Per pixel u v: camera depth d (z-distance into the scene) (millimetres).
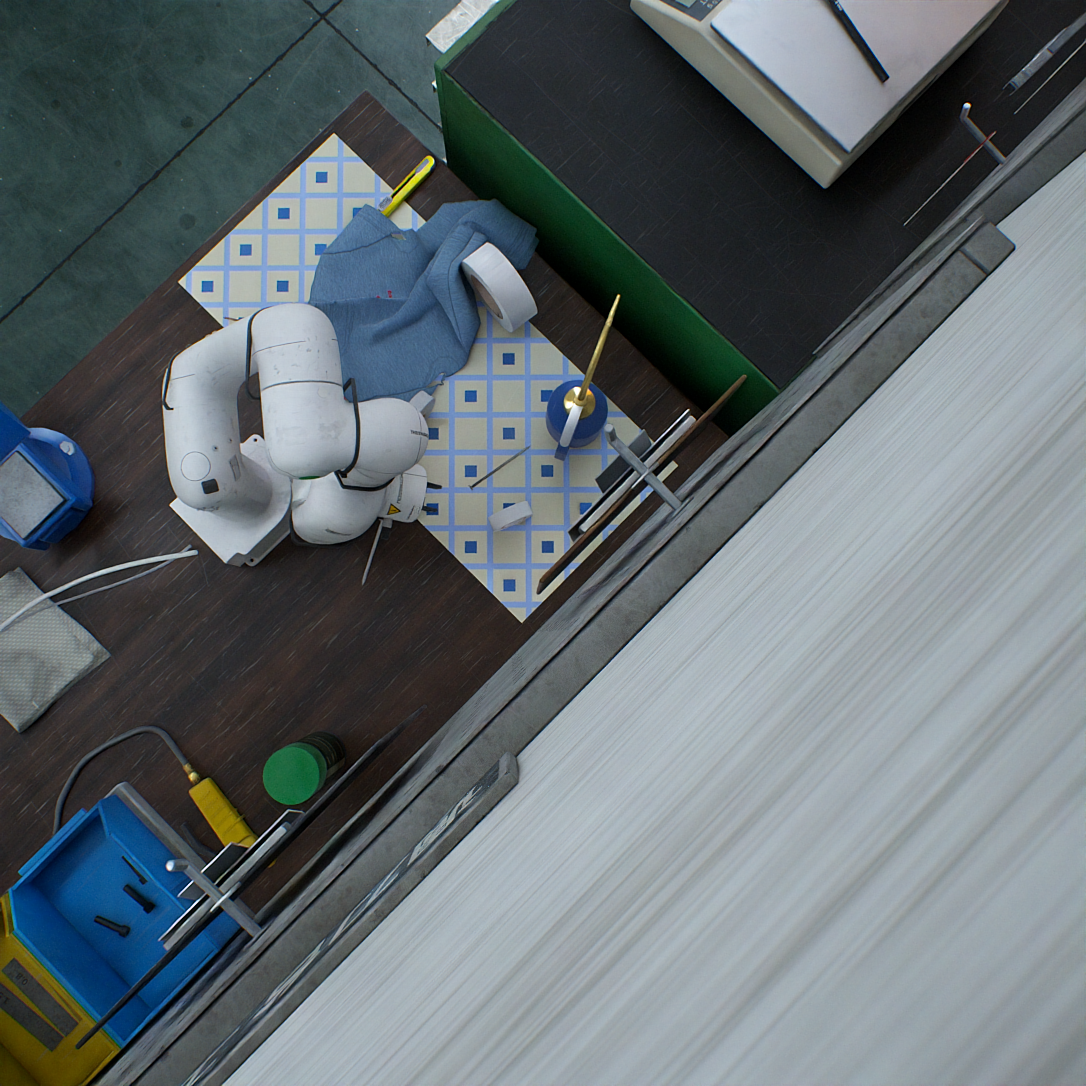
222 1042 448
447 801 484
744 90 1285
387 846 482
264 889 1408
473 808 400
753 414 1446
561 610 996
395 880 407
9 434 1349
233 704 1429
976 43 1351
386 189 1488
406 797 491
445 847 399
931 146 1339
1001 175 785
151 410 1464
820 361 715
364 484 1160
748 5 1242
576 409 1329
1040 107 1343
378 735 1425
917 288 519
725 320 1320
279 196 1488
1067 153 660
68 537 1449
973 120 1342
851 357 502
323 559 1446
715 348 1363
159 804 1418
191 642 1436
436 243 1478
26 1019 934
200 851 1394
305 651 1435
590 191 1335
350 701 1429
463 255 1428
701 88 1346
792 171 1337
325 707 1428
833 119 1230
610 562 954
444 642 1435
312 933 479
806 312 1321
